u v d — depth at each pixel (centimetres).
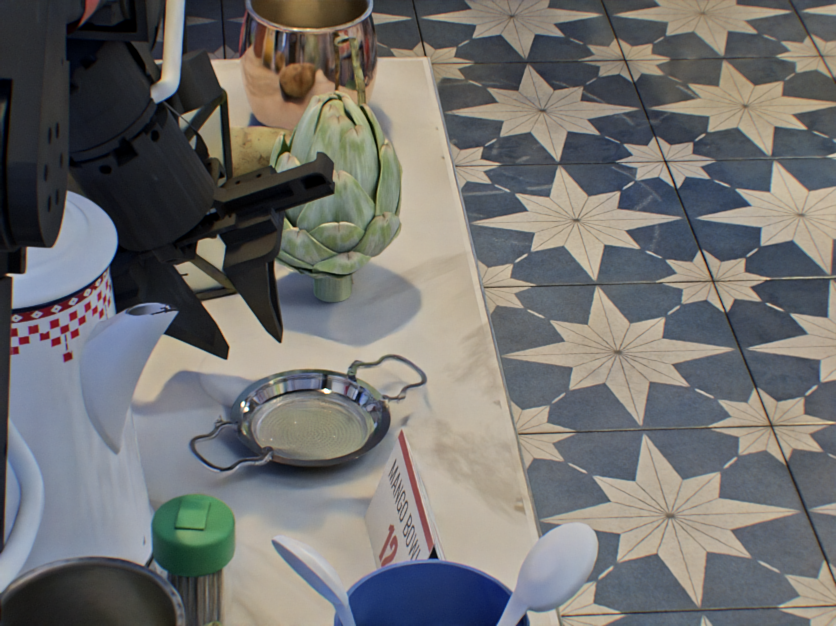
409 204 134.5
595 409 240.0
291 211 119.0
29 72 68.9
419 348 121.2
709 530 223.0
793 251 269.9
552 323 254.1
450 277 127.6
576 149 289.8
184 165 100.8
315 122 117.6
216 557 95.8
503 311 255.9
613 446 234.4
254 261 101.9
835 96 305.3
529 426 236.8
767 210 278.1
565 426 237.1
